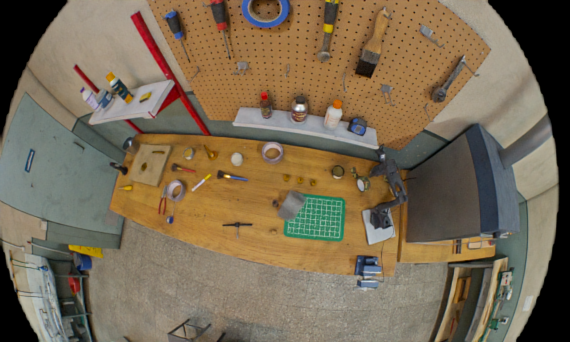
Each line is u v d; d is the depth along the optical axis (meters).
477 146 0.325
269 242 0.807
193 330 1.358
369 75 0.386
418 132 0.560
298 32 0.335
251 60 0.452
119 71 0.449
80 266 1.347
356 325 1.331
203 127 0.895
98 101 0.459
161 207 0.873
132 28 0.263
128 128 1.005
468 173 0.383
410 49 0.265
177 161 0.949
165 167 0.943
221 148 0.956
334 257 0.774
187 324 1.276
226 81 0.553
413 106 0.451
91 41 0.206
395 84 0.402
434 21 0.143
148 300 1.440
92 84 0.457
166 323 1.365
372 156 0.892
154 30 0.308
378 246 0.774
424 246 0.749
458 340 0.754
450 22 0.110
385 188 0.856
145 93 0.506
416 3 0.129
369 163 0.899
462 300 1.009
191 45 0.386
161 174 0.914
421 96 0.395
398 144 0.686
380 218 0.746
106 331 1.185
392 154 0.814
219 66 0.482
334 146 0.898
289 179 0.881
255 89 0.582
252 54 0.429
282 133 0.883
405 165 0.873
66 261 1.209
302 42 0.365
